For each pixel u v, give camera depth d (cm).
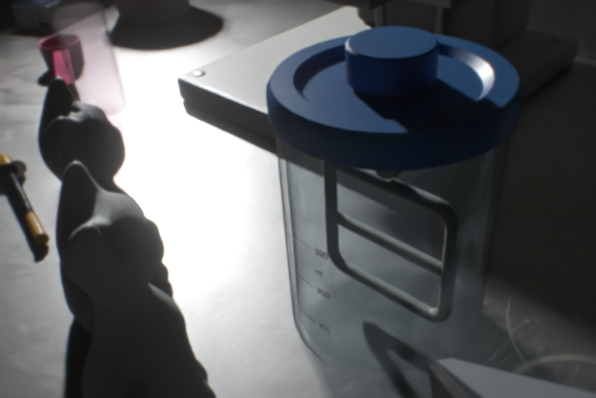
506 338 26.1
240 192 36.9
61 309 29.4
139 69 54.5
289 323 27.6
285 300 28.9
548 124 41.3
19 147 43.6
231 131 43.5
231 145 41.8
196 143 42.3
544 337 26.0
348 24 54.4
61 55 52.3
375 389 24.4
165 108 47.4
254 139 42.3
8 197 38.1
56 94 23.7
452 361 11.7
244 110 42.4
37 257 32.9
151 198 36.9
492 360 25.2
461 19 46.6
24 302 30.0
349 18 55.7
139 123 45.5
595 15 48.2
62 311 29.3
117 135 24.3
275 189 36.9
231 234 33.4
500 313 27.3
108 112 47.5
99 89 51.3
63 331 28.1
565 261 29.9
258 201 35.9
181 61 55.5
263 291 29.5
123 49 59.1
